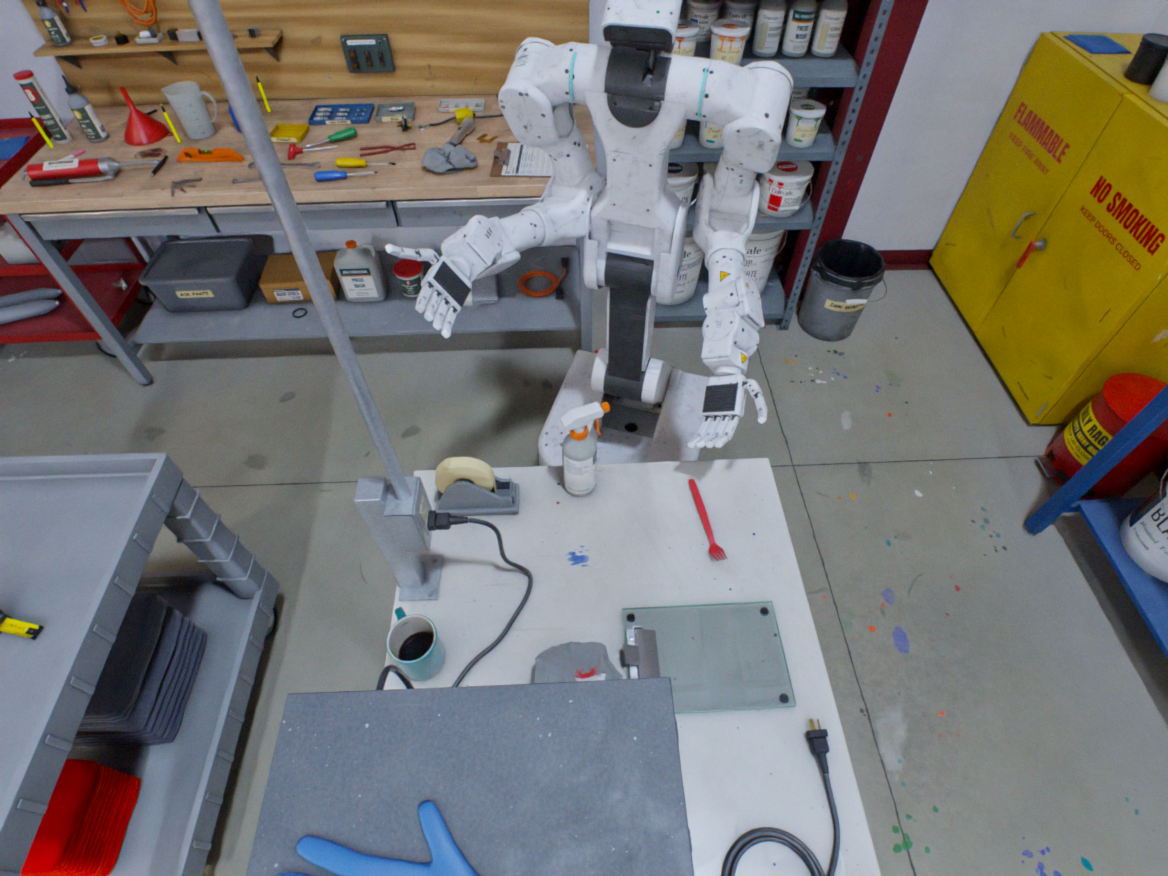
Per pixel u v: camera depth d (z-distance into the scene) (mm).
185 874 1379
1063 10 2328
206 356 2780
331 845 554
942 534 2240
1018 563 2168
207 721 1616
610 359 1762
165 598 1828
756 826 910
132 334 2868
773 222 2468
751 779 949
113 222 2059
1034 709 1861
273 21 2187
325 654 1954
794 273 2945
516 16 2221
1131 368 2284
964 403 2637
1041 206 2413
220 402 2609
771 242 2645
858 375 2734
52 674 1135
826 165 2513
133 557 1267
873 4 2054
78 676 1107
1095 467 1921
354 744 612
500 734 620
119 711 1397
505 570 1165
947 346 2856
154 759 1556
